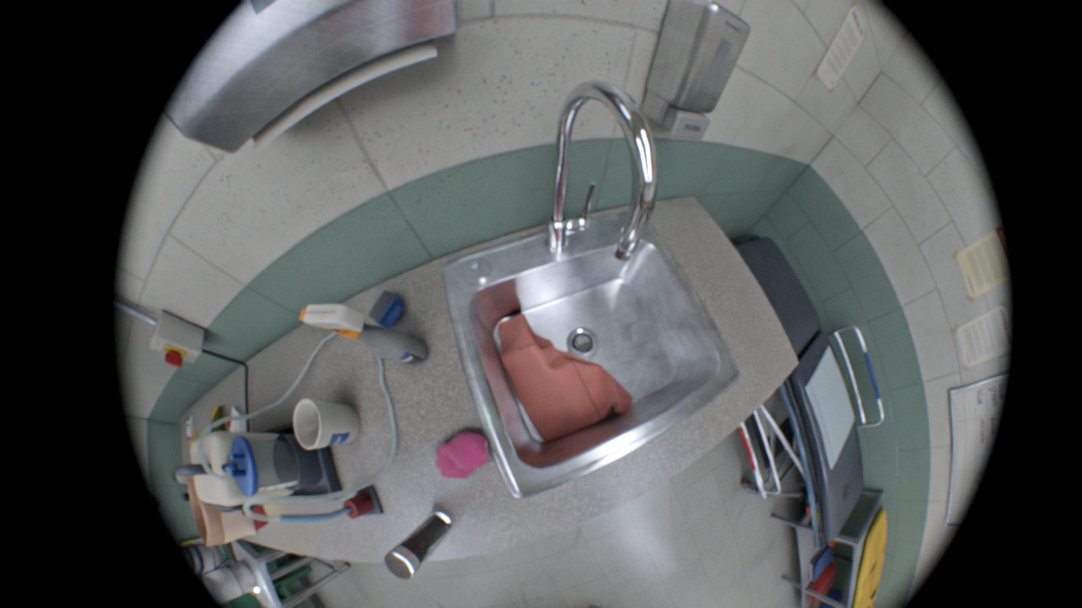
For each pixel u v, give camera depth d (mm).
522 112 273
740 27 102
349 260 357
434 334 412
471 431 353
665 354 602
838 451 503
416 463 319
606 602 737
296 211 204
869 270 503
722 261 531
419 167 284
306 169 169
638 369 583
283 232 209
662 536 935
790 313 752
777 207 927
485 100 234
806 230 804
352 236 318
